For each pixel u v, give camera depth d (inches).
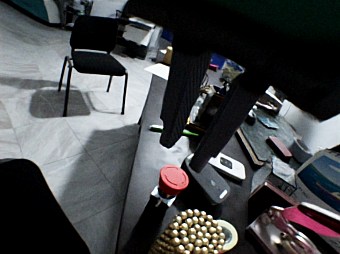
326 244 12.83
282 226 10.21
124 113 72.72
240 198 13.81
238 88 3.44
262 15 2.06
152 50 193.26
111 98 78.89
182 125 6.12
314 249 9.70
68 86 54.23
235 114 3.80
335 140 76.82
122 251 7.86
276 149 21.67
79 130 55.85
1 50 80.64
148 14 3.34
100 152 51.65
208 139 4.73
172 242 5.99
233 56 2.78
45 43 112.51
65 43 123.95
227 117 3.97
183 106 5.01
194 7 2.69
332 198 12.94
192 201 12.07
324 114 2.21
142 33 122.15
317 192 13.44
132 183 11.60
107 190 42.71
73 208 35.56
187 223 6.81
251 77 3.11
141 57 148.90
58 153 45.79
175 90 4.57
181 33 3.15
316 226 9.26
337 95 2.06
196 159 5.57
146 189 11.60
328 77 2.01
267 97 37.22
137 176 12.20
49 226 15.73
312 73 2.06
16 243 14.52
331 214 8.86
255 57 2.55
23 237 14.76
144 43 126.03
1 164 19.10
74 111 62.56
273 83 2.56
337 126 77.91
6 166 18.95
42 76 73.94
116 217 38.01
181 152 16.03
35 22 149.29
